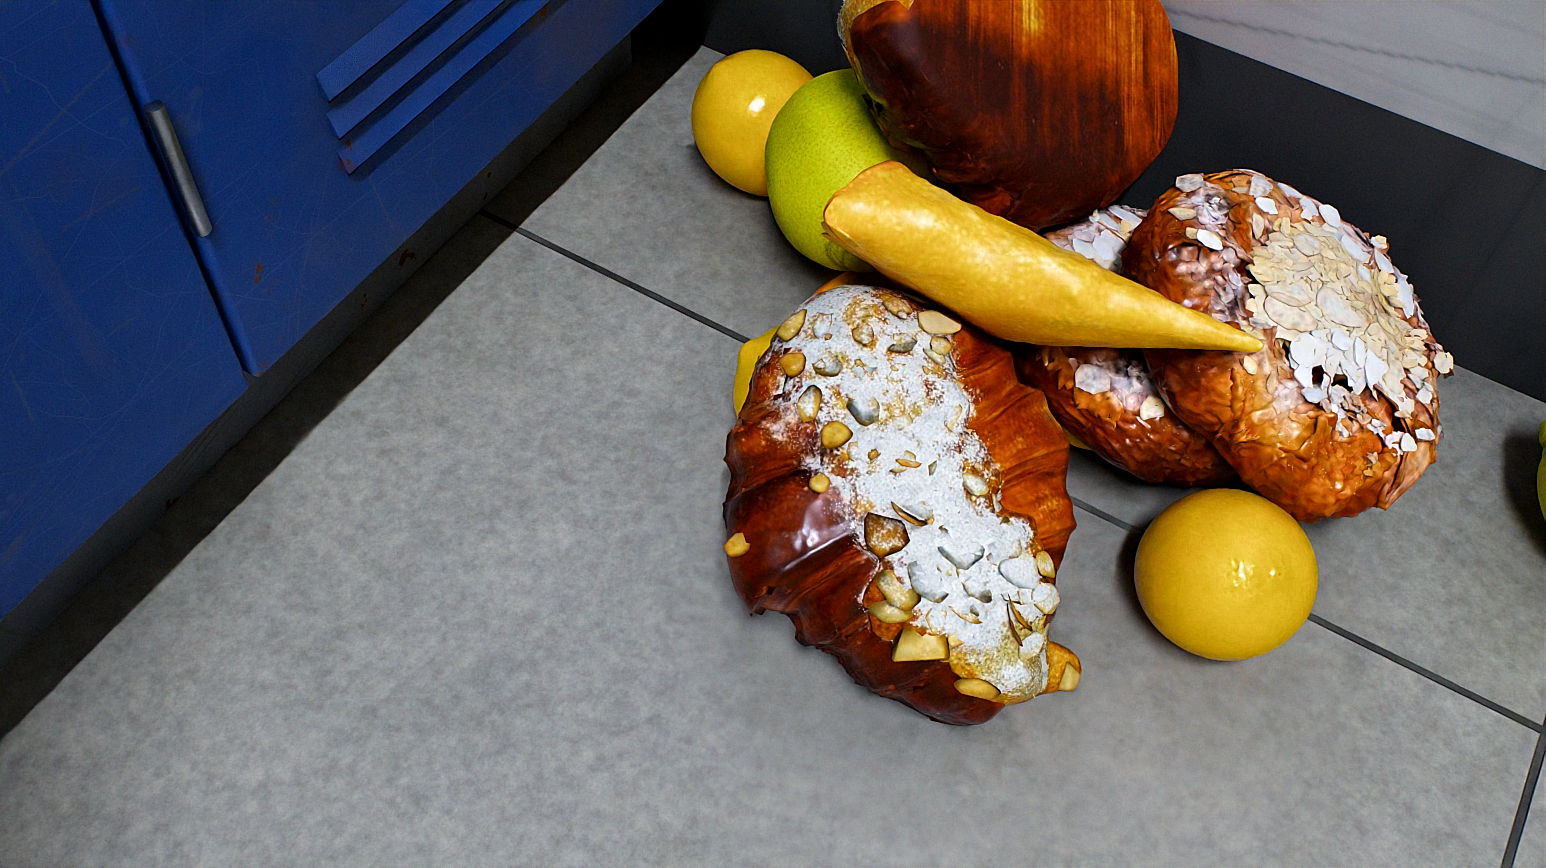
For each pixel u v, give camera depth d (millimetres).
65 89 370
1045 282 463
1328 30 551
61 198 385
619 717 515
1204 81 596
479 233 656
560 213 665
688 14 731
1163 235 509
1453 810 503
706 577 551
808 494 477
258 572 546
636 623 538
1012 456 486
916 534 470
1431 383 529
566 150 691
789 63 637
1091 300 462
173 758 500
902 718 518
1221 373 487
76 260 399
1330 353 500
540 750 506
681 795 498
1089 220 573
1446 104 546
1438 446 600
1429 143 561
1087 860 488
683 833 490
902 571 470
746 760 506
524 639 532
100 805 489
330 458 578
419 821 489
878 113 532
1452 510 581
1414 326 536
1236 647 496
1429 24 528
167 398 459
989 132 510
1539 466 557
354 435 586
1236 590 485
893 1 494
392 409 594
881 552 466
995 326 488
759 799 498
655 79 724
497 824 489
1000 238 465
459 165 547
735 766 505
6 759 497
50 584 520
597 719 514
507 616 538
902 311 494
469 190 649
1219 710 524
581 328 624
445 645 530
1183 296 497
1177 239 503
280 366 583
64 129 376
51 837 481
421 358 611
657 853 485
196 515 560
